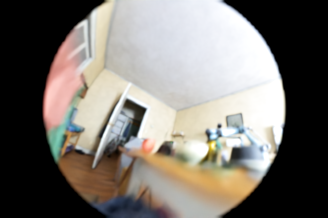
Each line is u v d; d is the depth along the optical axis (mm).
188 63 1848
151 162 235
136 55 1951
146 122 3058
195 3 838
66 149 1152
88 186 705
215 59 1564
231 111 2058
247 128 603
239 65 1466
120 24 1299
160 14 1086
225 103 2301
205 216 96
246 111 1720
